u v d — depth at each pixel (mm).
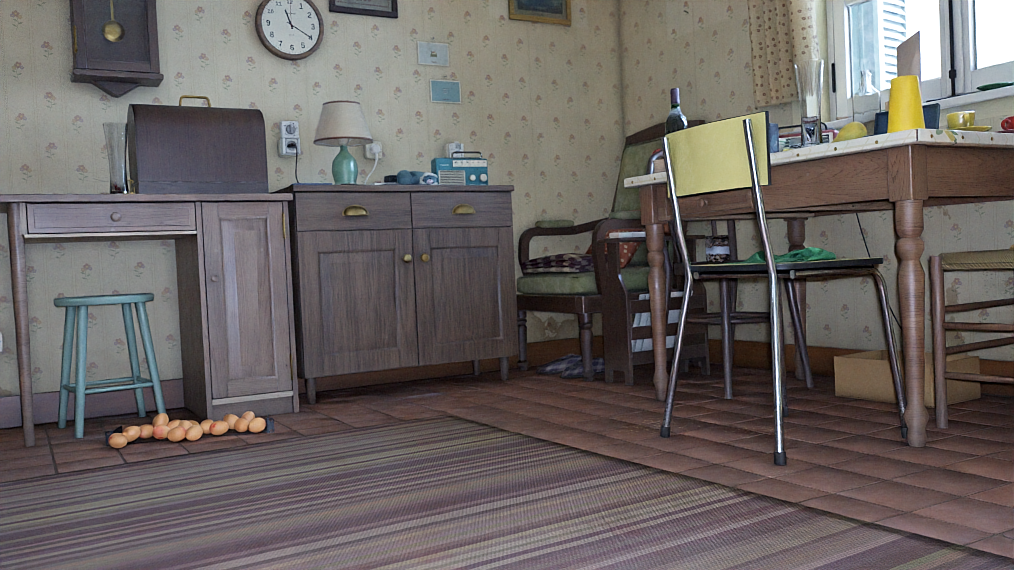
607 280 3397
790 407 2697
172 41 3279
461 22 3878
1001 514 1556
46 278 3072
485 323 3523
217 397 2914
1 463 2415
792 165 2386
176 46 3286
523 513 1678
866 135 2339
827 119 3412
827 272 2097
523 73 4037
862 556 1361
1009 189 2284
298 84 3516
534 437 2393
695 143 2187
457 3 3869
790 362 3464
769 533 1491
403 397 3278
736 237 3695
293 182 3506
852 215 3183
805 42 3239
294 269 3190
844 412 2575
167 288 3270
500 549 1474
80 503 1912
